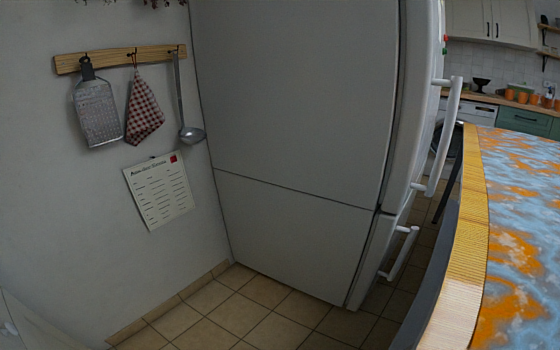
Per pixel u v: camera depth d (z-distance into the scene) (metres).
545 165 0.600
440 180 2.007
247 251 1.128
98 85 0.517
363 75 0.491
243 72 0.665
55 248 0.567
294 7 0.488
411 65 0.424
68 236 0.595
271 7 0.517
